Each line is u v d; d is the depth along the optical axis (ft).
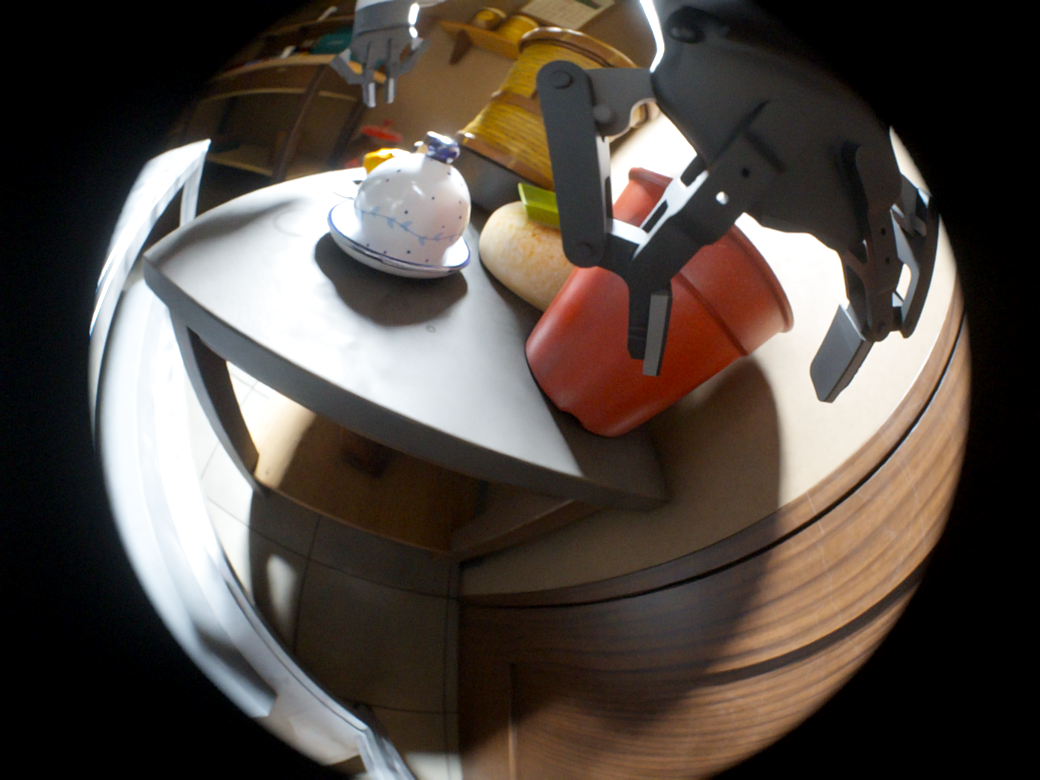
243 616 0.354
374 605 1.144
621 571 0.715
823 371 0.225
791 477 0.421
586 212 0.202
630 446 0.730
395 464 1.510
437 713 0.704
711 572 0.565
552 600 0.867
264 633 0.386
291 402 1.280
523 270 0.861
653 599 0.572
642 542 0.715
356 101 2.367
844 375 0.180
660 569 0.608
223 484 0.915
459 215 0.597
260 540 0.920
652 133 1.967
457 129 3.357
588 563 0.843
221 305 0.259
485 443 0.463
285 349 0.325
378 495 1.320
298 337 0.353
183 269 0.194
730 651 0.288
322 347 0.376
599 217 0.201
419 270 0.574
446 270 0.632
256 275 0.343
